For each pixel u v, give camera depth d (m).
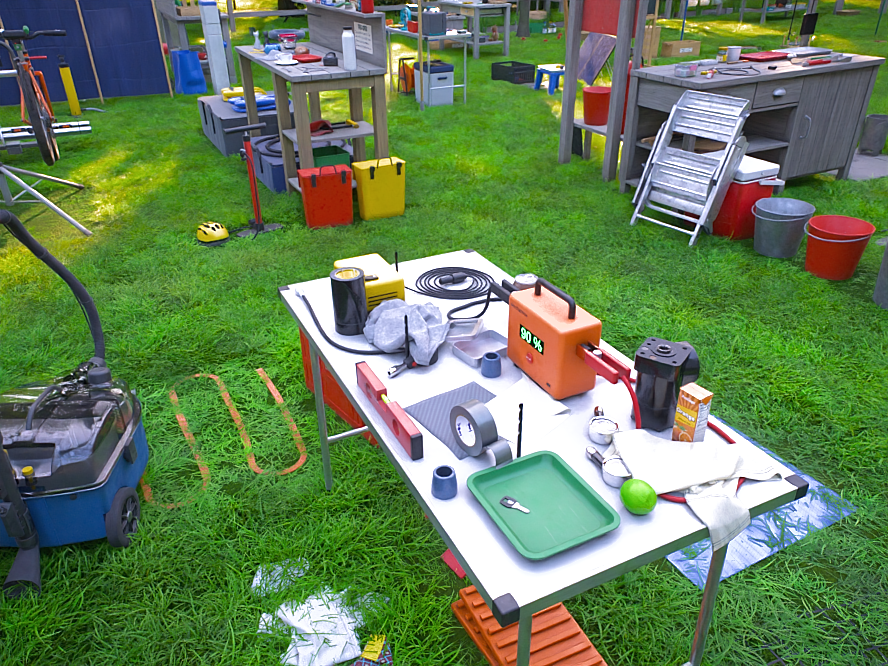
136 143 6.095
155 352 2.980
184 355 2.942
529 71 8.550
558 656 1.644
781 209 3.926
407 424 1.279
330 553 1.991
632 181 4.667
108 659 1.703
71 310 3.346
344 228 4.297
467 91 8.031
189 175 5.287
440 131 6.360
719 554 1.309
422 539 2.035
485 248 3.901
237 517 2.108
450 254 2.115
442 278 1.908
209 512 2.137
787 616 1.800
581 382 1.415
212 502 2.197
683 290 3.412
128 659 1.702
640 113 4.549
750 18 14.080
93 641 1.764
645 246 3.903
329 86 4.211
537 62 9.838
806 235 4.023
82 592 1.875
